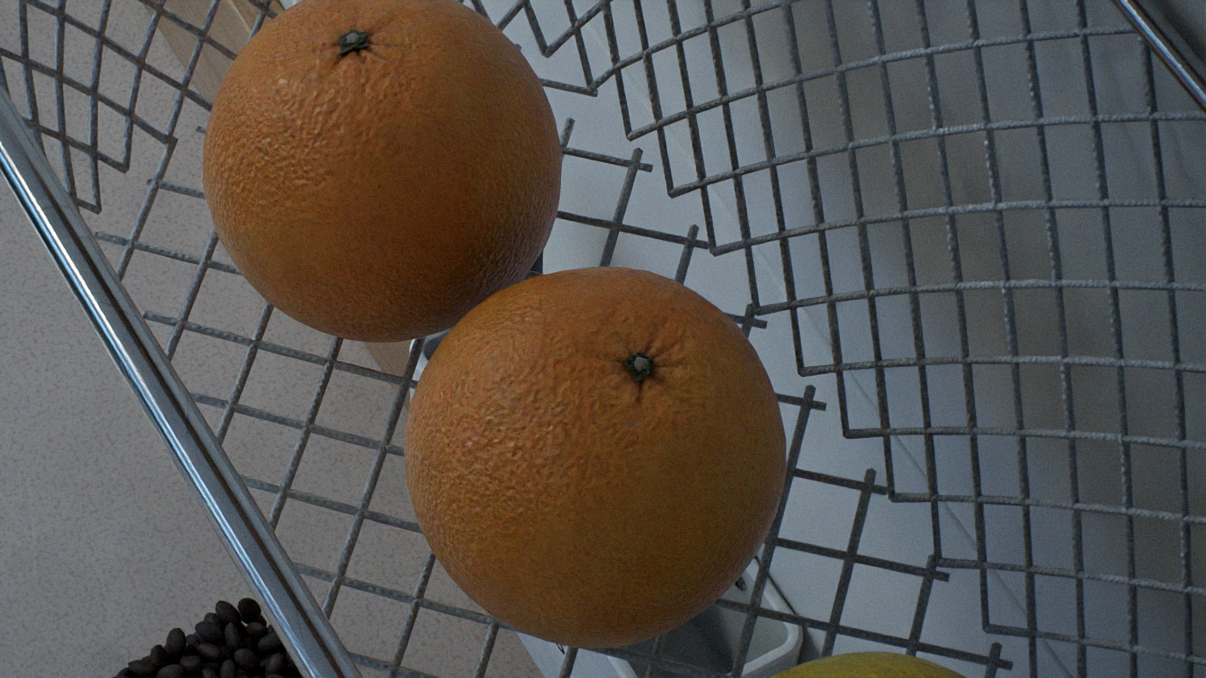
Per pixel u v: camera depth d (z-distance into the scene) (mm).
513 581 617
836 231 733
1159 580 657
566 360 611
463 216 649
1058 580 703
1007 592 735
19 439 1086
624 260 873
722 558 619
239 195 658
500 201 653
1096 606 691
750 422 617
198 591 1055
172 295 1116
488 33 665
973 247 670
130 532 1067
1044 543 702
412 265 651
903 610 797
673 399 609
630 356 613
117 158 1147
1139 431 636
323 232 649
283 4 1070
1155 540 650
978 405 703
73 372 1100
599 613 619
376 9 660
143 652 1043
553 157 667
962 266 679
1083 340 642
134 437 1086
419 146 643
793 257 763
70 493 1075
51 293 1117
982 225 661
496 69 657
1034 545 707
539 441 606
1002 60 621
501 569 617
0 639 1046
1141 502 649
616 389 609
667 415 608
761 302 795
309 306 665
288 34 660
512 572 616
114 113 1157
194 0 1109
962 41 633
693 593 622
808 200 740
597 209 875
